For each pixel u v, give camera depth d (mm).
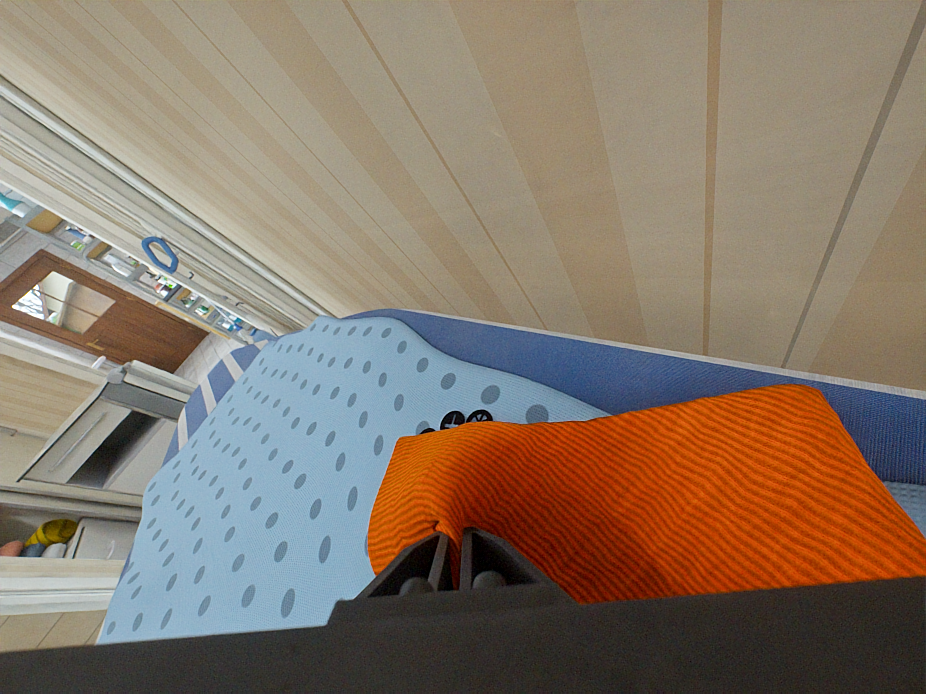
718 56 75
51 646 1264
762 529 71
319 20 119
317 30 123
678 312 158
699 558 77
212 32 153
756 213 100
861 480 65
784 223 99
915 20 58
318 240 346
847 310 113
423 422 167
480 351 175
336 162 196
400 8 101
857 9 60
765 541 70
